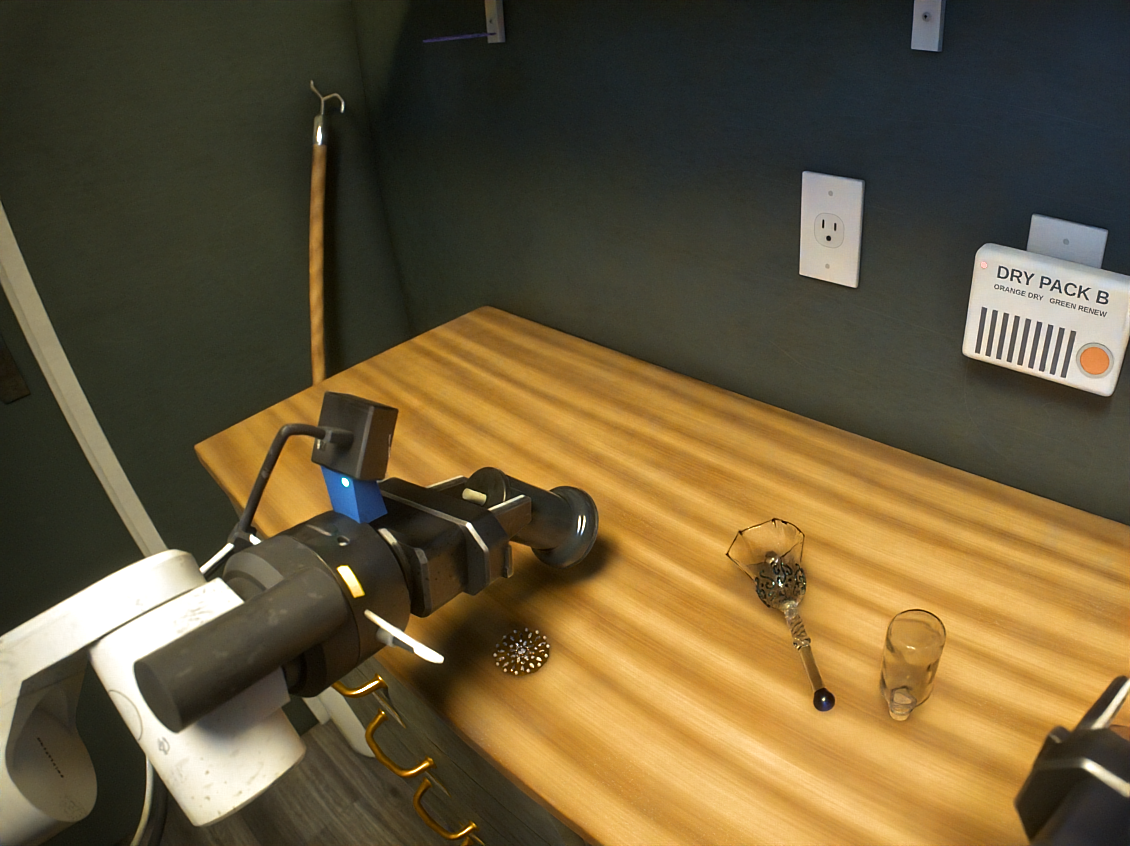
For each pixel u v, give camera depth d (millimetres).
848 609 575
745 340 839
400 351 953
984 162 599
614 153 820
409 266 1209
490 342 985
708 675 510
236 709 239
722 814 409
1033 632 552
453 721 452
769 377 845
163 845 956
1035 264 576
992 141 587
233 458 701
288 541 306
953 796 423
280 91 933
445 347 968
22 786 181
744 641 541
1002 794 423
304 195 1029
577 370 920
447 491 469
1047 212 589
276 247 1010
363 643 316
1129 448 640
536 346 978
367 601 319
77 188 703
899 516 684
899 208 663
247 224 952
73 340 746
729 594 586
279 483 669
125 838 945
